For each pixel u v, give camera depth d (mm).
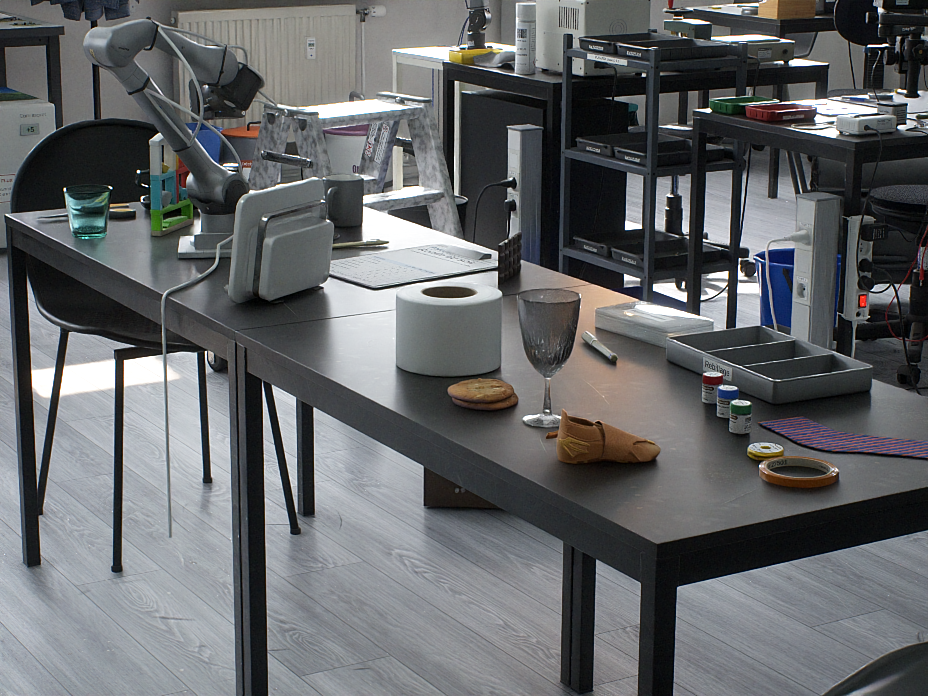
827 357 2867
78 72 8004
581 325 3159
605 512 2298
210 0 8226
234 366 3132
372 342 3046
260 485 3158
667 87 6378
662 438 2578
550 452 2517
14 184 4308
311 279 3367
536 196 6234
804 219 5077
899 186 5812
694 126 5588
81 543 4326
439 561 4235
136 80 3486
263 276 3258
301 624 3896
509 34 8850
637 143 6141
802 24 8285
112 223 3938
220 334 3169
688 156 5790
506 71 6427
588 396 2765
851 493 2370
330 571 4174
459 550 4300
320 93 8452
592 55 5861
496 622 3913
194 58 3559
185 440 5054
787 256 6084
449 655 3755
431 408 2703
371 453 4960
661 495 2358
